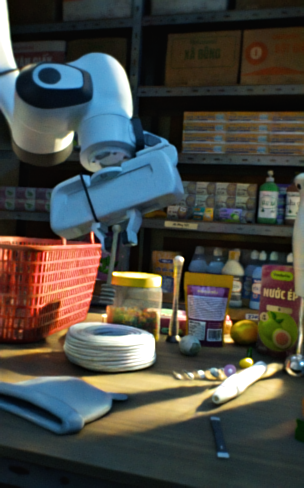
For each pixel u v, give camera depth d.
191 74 2.146
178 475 0.502
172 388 0.779
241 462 0.540
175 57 2.165
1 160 2.836
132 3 2.245
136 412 0.668
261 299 1.045
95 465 0.514
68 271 1.113
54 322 1.095
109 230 2.654
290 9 2.001
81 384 0.687
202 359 0.970
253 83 2.073
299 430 0.607
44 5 2.350
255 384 0.828
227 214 2.128
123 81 0.735
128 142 0.685
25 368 0.836
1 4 0.760
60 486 0.543
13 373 0.804
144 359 0.864
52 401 0.615
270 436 0.616
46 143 0.741
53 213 0.700
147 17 2.176
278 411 0.706
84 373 0.829
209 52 2.120
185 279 1.094
